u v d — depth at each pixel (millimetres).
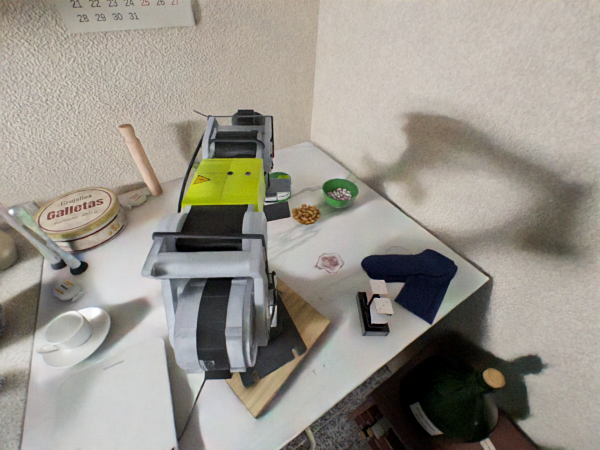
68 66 585
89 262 624
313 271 616
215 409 419
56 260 595
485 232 602
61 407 404
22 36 523
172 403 424
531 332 594
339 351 487
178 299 197
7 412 412
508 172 517
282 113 963
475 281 603
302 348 465
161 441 377
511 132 489
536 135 458
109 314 531
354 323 526
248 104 870
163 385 427
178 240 183
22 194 692
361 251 663
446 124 589
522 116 466
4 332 502
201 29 673
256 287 190
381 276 601
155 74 681
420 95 617
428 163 665
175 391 436
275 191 478
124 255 641
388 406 736
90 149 710
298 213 730
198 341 182
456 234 670
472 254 651
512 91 465
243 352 186
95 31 567
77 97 627
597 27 359
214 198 216
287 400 430
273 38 780
